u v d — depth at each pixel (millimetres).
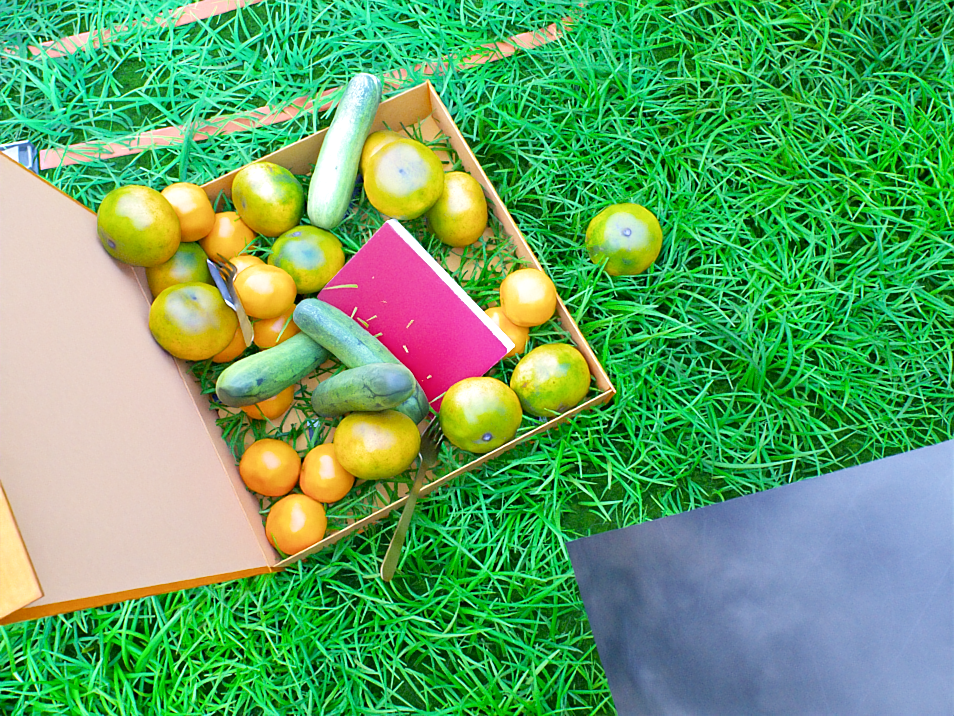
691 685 402
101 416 573
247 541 707
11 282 552
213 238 822
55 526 452
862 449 805
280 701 729
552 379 754
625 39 913
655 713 439
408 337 799
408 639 758
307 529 748
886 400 820
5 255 565
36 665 757
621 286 842
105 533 497
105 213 727
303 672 737
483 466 787
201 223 790
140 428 623
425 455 770
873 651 330
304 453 804
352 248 844
